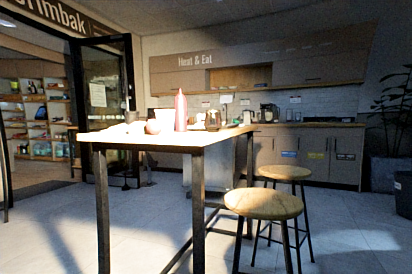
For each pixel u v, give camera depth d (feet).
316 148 10.834
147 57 15.806
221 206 6.712
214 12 12.315
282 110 12.922
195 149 2.967
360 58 10.796
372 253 6.179
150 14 12.538
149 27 14.264
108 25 13.303
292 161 11.288
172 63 14.253
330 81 11.295
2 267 5.994
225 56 12.975
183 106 3.671
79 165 13.318
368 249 6.324
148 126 3.122
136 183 11.039
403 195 8.203
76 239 6.783
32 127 18.819
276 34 12.647
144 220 7.789
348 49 10.908
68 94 18.814
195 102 14.831
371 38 10.630
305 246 6.259
